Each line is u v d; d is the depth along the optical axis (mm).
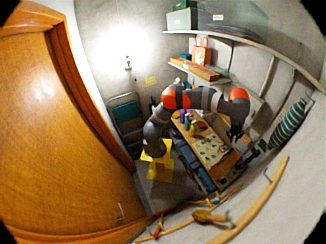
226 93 867
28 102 175
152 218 983
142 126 1656
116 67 932
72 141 459
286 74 278
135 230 427
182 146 1526
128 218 662
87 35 584
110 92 1085
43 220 79
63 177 283
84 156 535
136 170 1775
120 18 604
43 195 139
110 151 1107
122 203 741
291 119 233
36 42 151
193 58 926
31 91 190
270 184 155
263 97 517
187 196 1404
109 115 1253
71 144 440
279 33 178
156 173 1709
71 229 156
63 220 154
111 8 495
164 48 982
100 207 426
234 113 437
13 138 91
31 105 192
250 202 189
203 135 1179
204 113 937
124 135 1481
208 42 775
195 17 493
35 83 211
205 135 1176
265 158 488
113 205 579
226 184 770
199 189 1433
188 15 488
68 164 355
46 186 172
